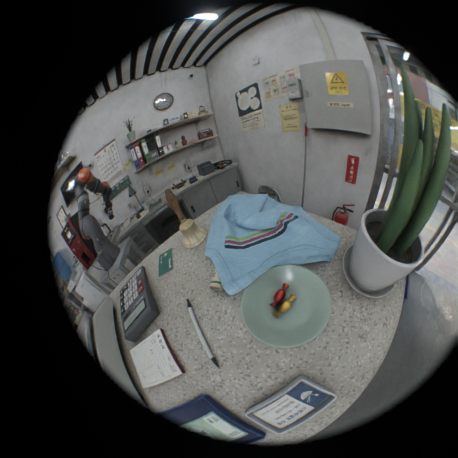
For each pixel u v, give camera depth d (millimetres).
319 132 866
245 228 320
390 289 133
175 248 304
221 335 141
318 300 158
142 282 190
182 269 247
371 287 139
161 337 111
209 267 248
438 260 639
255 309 162
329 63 304
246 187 2077
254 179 1822
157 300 180
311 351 112
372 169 751
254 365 103
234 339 137
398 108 302
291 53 383
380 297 142
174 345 112
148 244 1087
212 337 137
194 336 134
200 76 849
